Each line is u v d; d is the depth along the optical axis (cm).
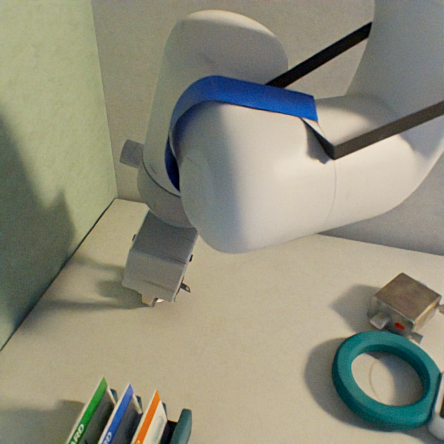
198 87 24.9
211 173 22.7
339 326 47.0
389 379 42.5
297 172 22.8
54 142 47.9
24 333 46.1
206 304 49.1
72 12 46.9
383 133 23.2
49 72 45.0
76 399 40.8
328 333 46.3
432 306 45.4
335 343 45.4
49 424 39.0
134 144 35.9
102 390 35.5
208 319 47.6
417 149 26.4
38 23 42.1
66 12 45.9
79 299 49.5
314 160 23.3
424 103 25.3
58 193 50.3
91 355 44.2
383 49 26.5
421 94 25.2
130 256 35.5
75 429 32.3
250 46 27.5
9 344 45.1
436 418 37.4
